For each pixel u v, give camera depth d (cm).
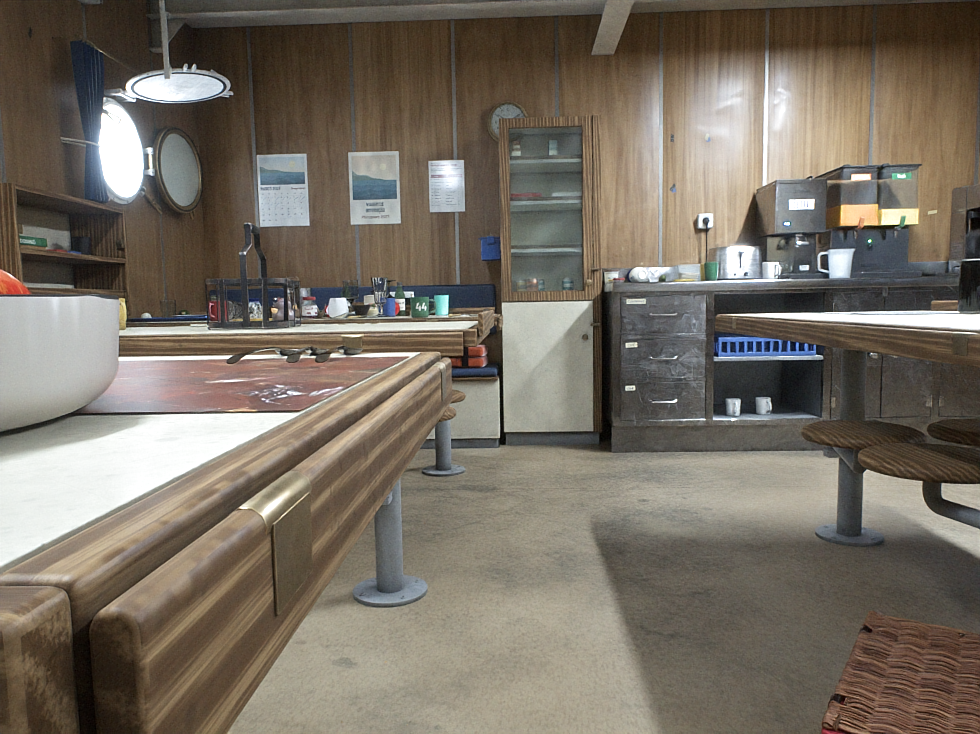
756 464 359.7
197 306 434.7
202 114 438.0
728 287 375.7
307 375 58.4
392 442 45.4
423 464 373.8
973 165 424.0
